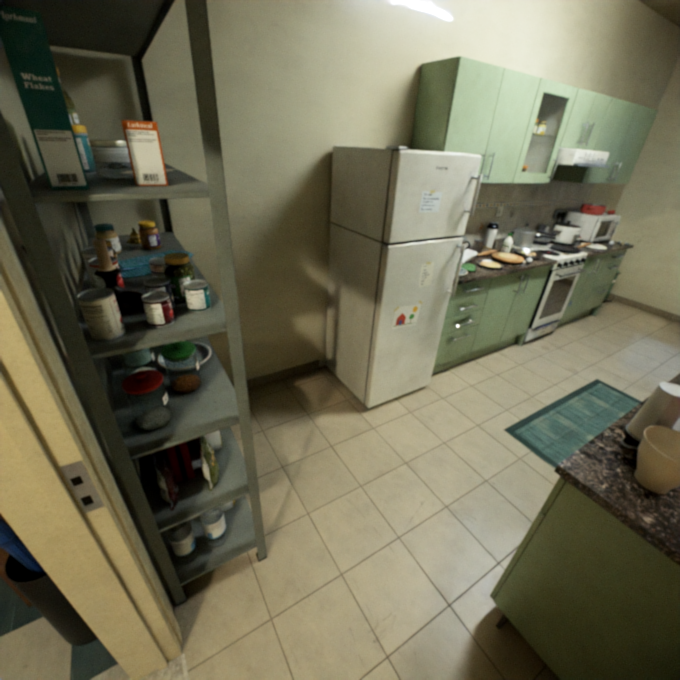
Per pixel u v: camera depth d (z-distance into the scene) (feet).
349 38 6.028
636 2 9.345
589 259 10.779
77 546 2.543
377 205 5.909
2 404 1.828
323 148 6.697
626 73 10.542
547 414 8.122
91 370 2.550
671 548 2.517
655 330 12.550
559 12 8.136
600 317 13.324
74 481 2.292
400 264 6.264
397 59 6.643
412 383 8.281
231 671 3.902
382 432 7.363
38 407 1.966
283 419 7.555
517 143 7.915
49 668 3.818
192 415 3.583
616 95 10.782
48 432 2.059
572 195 12.008
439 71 6.586
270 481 6.161
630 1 9.206
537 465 6.776
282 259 7.334
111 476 2.997
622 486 2.984
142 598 3.189
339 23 5.837
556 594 3.495
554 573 3.461
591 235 11.542
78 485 2.319
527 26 7.847
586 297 12.036
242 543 4.772
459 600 4.655
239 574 4.804
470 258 8.830
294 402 8.066
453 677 3.951
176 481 4.185
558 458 6.946
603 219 11.263
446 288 7.289
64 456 2.179
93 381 2.594
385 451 6.907
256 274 7.179
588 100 8.538
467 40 7.227
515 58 8.087
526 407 8.326
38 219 2.003
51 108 1.990
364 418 7.728
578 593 3.273
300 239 7.339
